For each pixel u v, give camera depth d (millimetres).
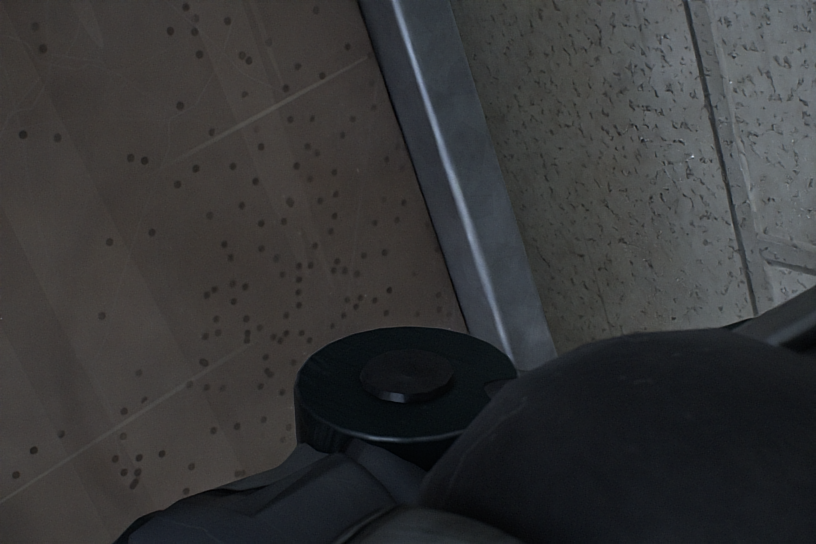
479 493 50
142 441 250
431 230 279
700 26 350
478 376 92
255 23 246
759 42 338
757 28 336
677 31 357
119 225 239
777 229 366
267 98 251
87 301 239
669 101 373
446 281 284
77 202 234
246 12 245
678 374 50
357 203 267
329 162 261
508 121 434
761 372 51
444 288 284
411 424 87
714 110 362
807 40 326
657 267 414
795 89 337
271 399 265
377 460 85
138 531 81
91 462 245
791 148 348
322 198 262
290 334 264
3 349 232
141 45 235
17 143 226
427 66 257
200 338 253
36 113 227
